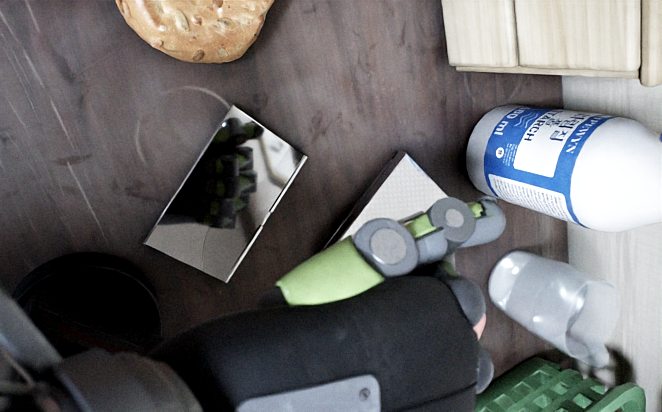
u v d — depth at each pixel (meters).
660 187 0.269
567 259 0.475
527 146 0.329
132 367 0.118
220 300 0.325
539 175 0.319
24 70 0.244
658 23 0.221
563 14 0.252
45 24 0.242
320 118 0.322
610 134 0.288
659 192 0.269
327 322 0.139
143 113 0.274
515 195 0.350
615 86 0.381
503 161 0.345
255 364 0.128
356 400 0.136
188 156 0.291
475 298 0.160
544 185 0.318
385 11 0.322
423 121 0.358
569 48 0.256
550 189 0.314
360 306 0.145
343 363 0.136
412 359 0.144
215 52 0.259
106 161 0.272
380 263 0.162
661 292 0.409
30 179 0.258
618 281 0.447
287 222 0.331
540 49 0.273
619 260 0.437
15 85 0.244
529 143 0.328
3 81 0.241
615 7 0.225
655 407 0.457
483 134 0.366
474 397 0.160
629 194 0.279
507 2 0.282
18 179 0.255
